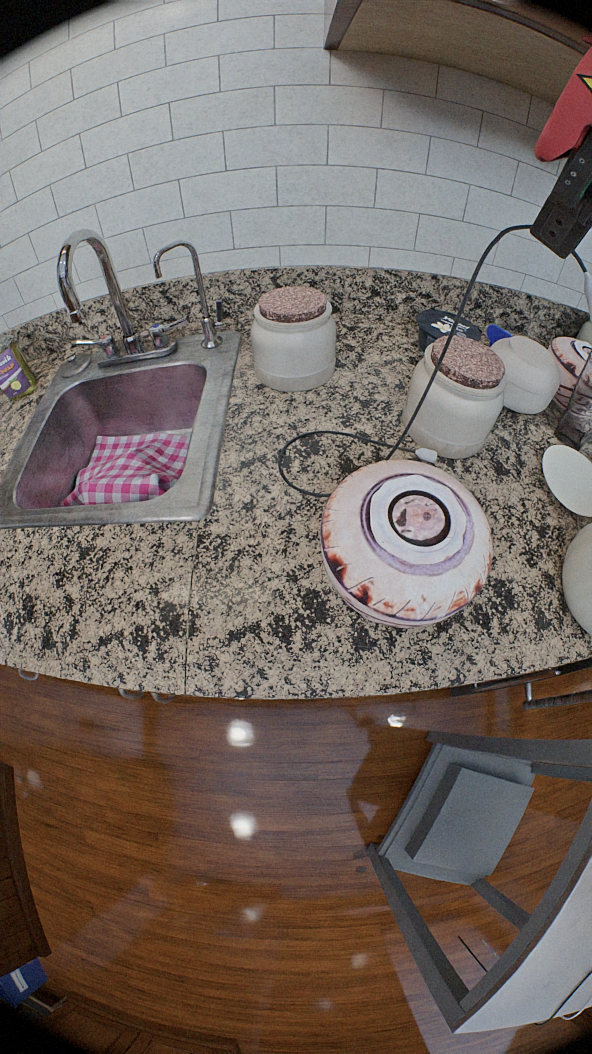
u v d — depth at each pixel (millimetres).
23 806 811
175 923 670
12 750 923
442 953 270
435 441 420
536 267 466
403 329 576
